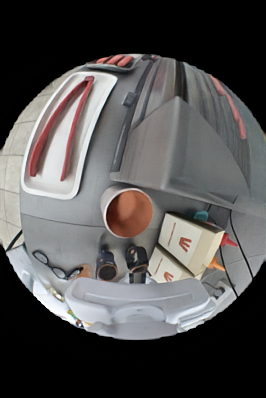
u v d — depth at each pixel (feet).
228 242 0.643
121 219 0.763
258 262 0.383
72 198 0.619
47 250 0.576
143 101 0.286
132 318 0.213
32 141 0.375
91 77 0.371
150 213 0.586
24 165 0.379
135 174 0.271
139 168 0.254
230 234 0.898
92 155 0.621
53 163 0.523
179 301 0.274
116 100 0.585
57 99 0.383
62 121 0.477
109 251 0.795
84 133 0.559
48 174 0.521
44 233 0.558
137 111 0.319
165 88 0.197
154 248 0.976
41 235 0.548
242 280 0.477
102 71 0.434
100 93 0.519
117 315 0.221
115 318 0.217
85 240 0.700
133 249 0.860
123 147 0.416
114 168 0.501
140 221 0.644
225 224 0.926
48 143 0.476
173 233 0.792
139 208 0.720
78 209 0.647
